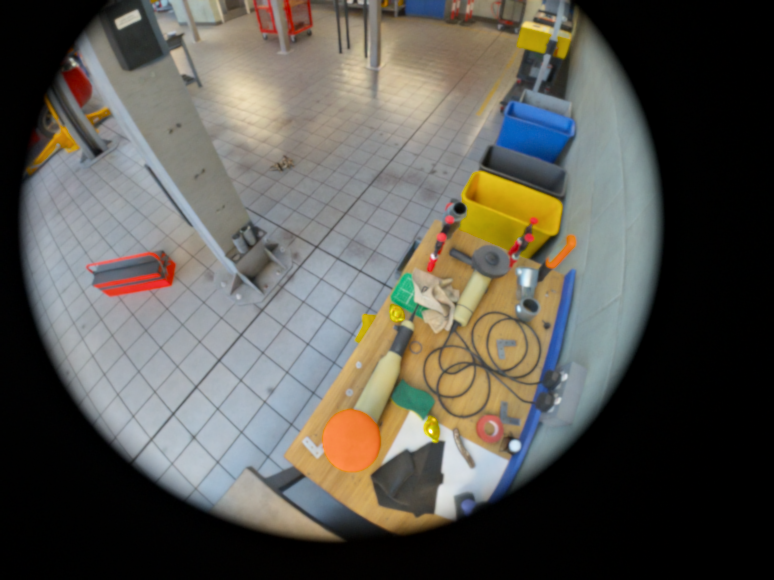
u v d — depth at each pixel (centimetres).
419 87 358.5
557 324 81.6
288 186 255.8
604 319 61.4
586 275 83.6
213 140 315.8
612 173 93.4
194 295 191.9
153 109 96.9
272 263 202.3
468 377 77.6
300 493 107.3
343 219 225.6
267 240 214.0
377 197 238.3
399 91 354.4
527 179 174.1
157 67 91.4
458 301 89.1
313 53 466.5
